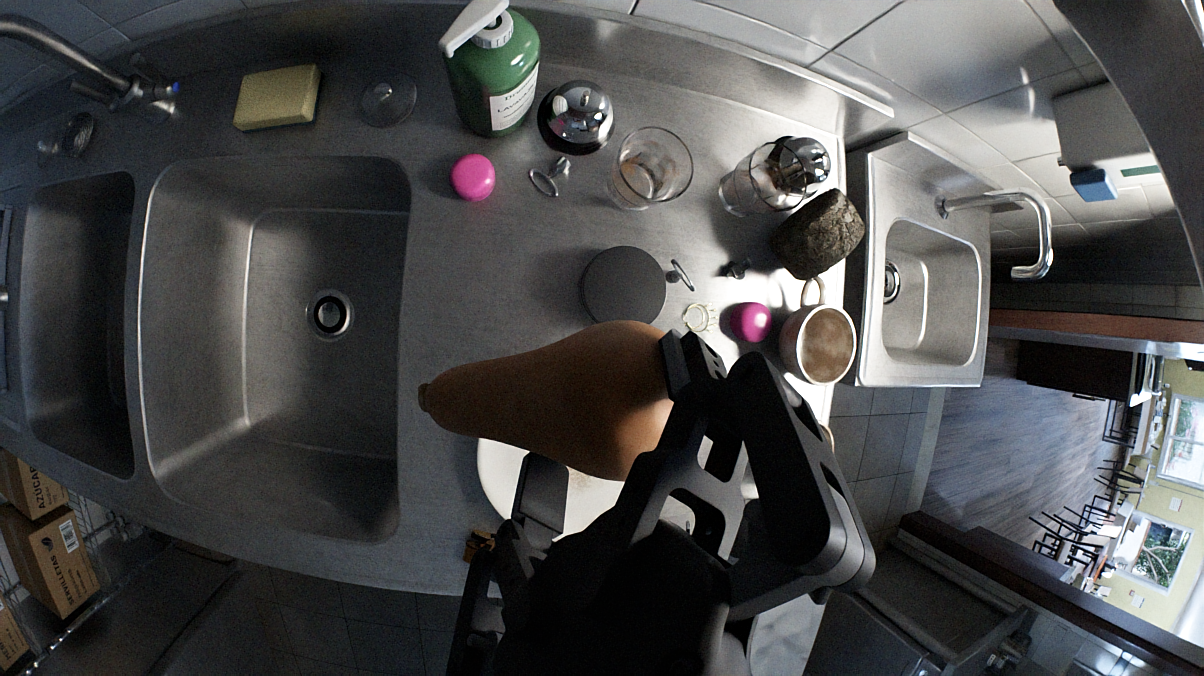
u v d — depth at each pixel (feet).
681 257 1.512
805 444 0.254
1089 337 1.755
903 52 0.969
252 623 3.342
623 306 1.354
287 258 1.990
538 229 1.418
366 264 2.080
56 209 1.107
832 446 1.460
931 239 1.993
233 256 1.800
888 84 1.178
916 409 5.406
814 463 0.241
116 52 0.736
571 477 1.454
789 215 1.585
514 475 1.417
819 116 1.477
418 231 1.347
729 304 1.558
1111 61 0.285
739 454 0.371
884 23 0.871
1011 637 2.567
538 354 0.558
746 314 1.483
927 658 2.825
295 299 2.014
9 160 0.743
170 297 1.331
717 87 1.425
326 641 4.047
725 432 0.374
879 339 1.781
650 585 0.271
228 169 1.298
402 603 4.216
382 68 1.274
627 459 0.484
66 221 1.220
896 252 2.291
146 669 1.516
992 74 0.855
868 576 0.210
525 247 1.414
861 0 0.814
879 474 5.336
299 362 2.038
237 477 1.555
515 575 0.379
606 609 0.269
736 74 1.307
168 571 2.862
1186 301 1.286
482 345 1.409
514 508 0.528
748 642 0.228
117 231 1.693
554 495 0.575
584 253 1.450
